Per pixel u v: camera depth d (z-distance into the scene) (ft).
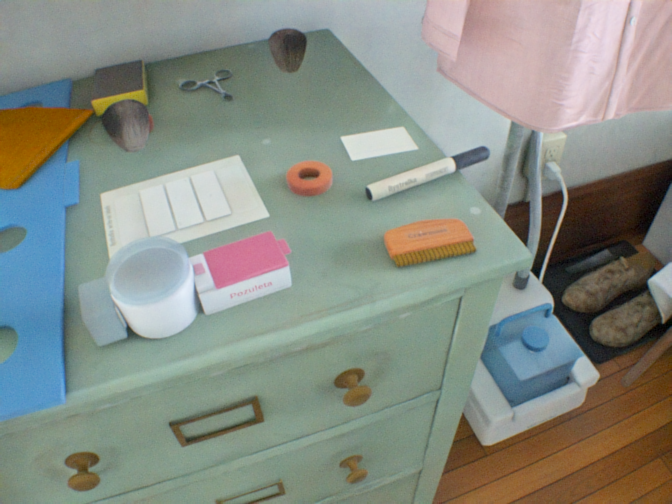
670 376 4.086
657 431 3.757
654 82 2.221
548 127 2.124
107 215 1.664
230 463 1.798
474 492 3.539
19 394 1.180
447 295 1.546
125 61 2.502
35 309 1.364
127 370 1.257
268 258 1.379
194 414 1.520
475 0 1.877
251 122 2.023
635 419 3.843
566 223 4.677
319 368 1.578
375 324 1.527
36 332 1.310
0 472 1.399
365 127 1.972
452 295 1.555
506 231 1.558
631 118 4.115
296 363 1.519
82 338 1.327
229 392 1.503
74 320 1.369
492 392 3.506
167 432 1.538
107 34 2.381
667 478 3.491
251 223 1.615
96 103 2.071
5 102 2.217
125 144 1.707
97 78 2.197
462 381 1.986
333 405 1.765
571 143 4.064
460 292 1.560
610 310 4.578
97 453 1.492
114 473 1.600
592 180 4.493
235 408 1.544
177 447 1.615
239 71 2.336
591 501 3.431
